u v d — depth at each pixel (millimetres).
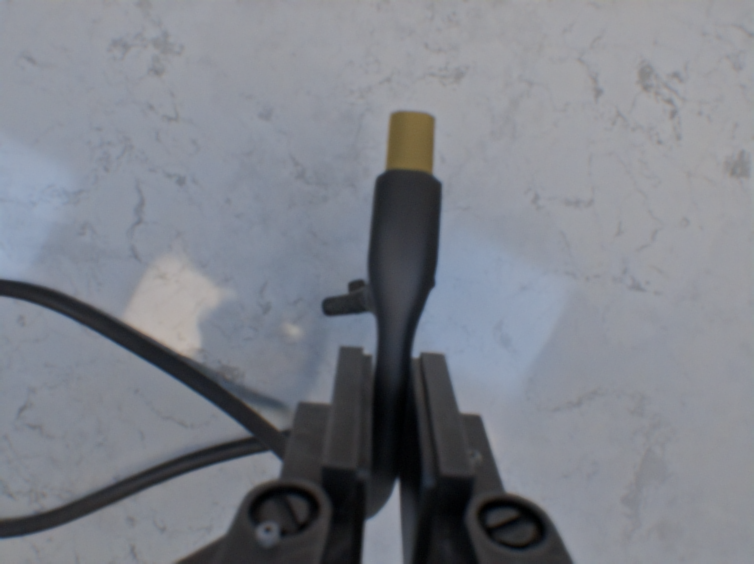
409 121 110
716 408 221
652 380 221
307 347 217
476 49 219
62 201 214
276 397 216
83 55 214
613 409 220
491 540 68
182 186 215
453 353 218
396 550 217
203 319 215
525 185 219
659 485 221
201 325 215
